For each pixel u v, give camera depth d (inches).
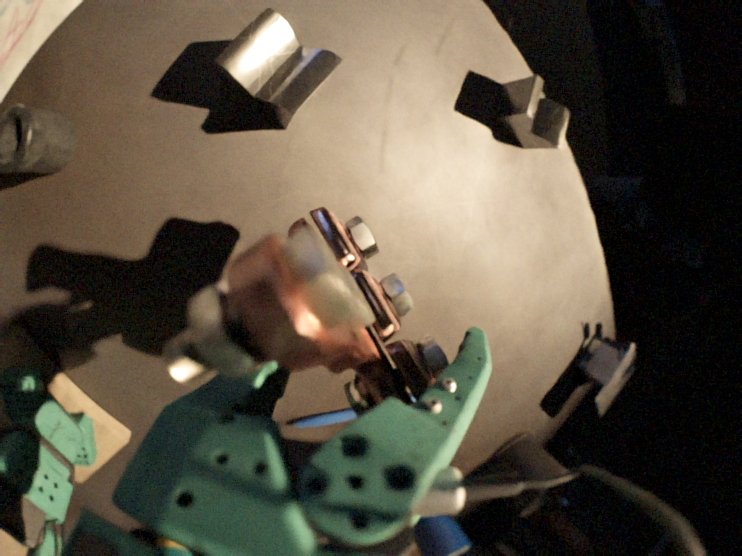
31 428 2.68
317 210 4.37
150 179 5.31
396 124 7.07
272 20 3.95
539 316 11.92
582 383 17.00
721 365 94.92
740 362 80.12
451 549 11.69
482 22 6.82
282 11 5.05
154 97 4.71
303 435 9.06
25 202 3.75
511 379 12.64
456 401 2.79
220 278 6.65
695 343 123.08
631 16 57.19
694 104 33.39
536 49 46.32
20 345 4.00
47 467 2.57
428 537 12.94
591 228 11.88
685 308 143.01
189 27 4.37
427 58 6.72
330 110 6.39
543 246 10.60
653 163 84.13
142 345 6.25
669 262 52.18
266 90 4.84
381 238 7.91
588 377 16.02
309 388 8.54
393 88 6.72
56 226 4.44
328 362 2.54
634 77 64.78
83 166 4.42
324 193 6.99
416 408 2.70
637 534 77.83
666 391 127.06
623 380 14.56
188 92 5.01
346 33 5.80
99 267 5.28
